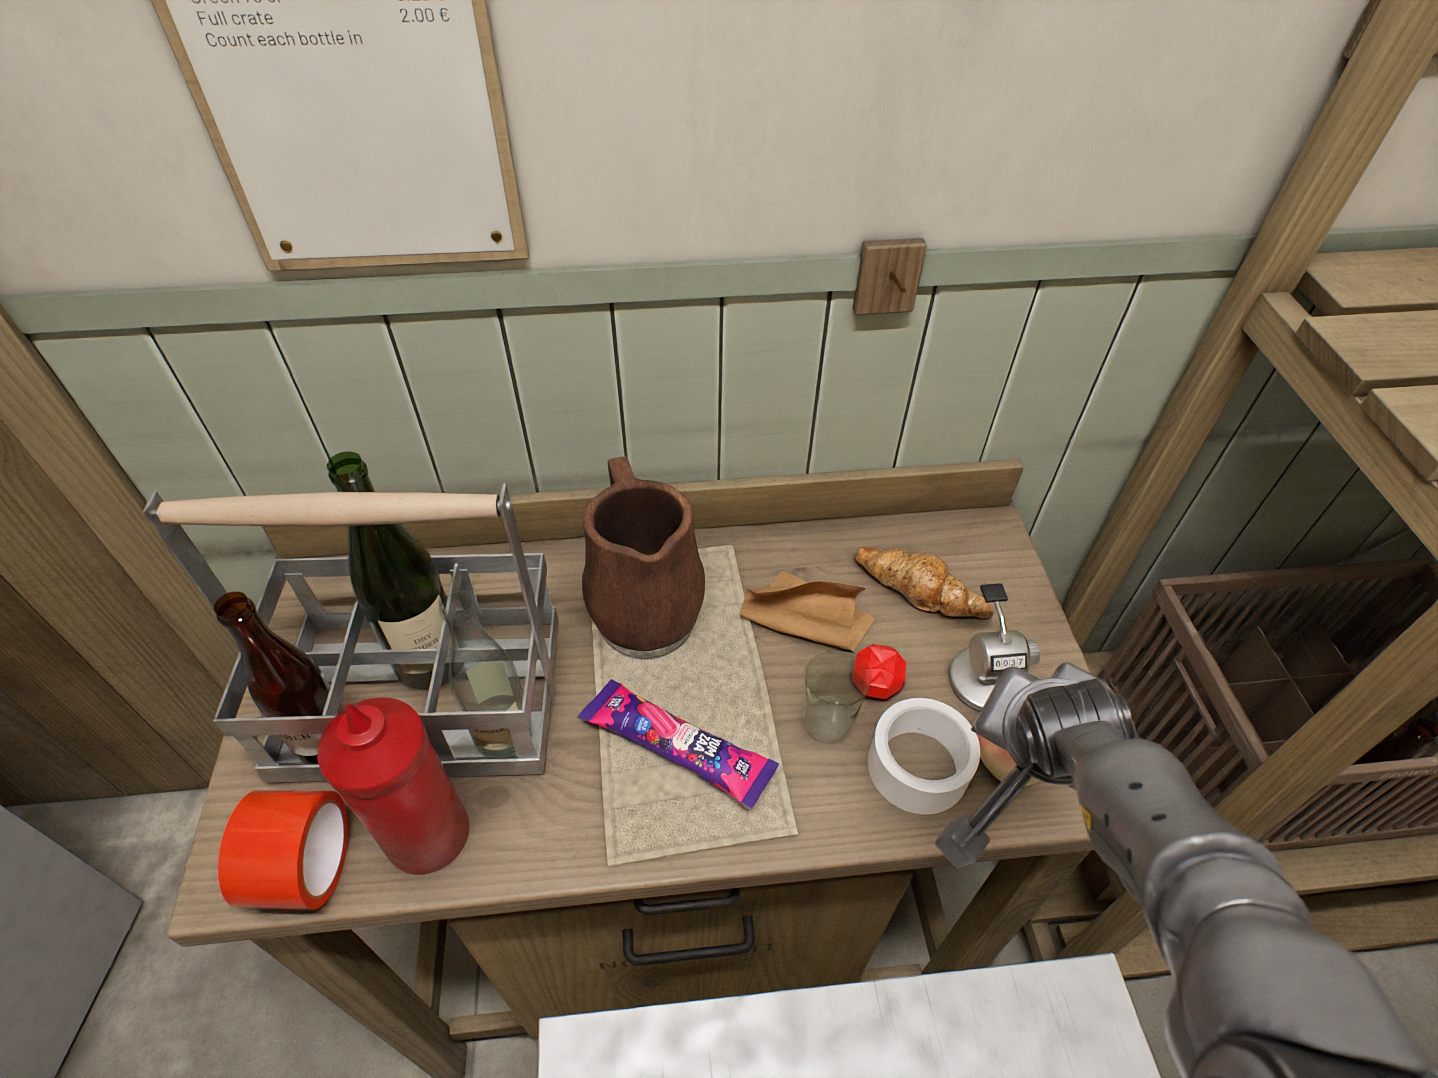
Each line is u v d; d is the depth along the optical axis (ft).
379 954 5.148
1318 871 3.884
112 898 5.017
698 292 2.722
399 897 2.550
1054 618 3.237
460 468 3.209
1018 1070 2.516
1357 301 2.650
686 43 2.197
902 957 5.169
